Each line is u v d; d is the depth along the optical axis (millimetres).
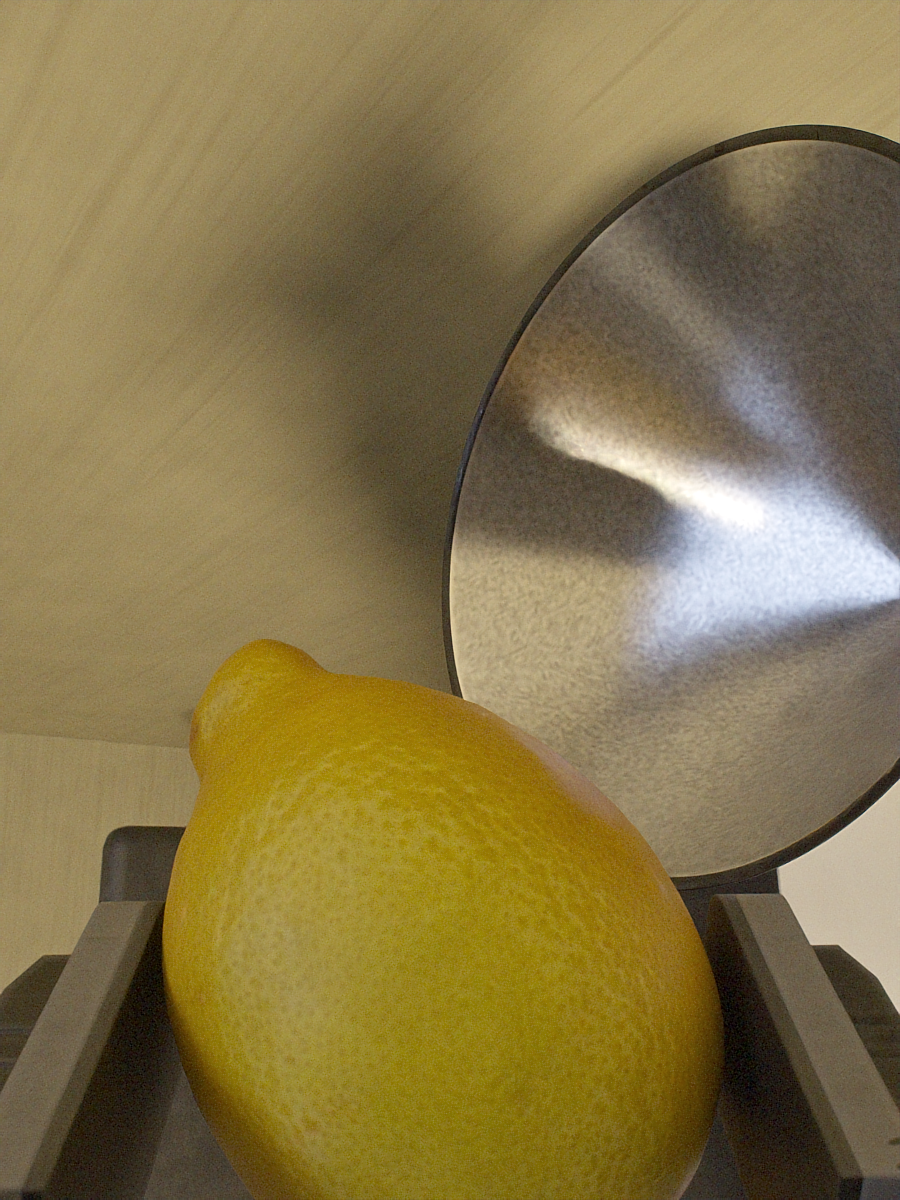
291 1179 87
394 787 92
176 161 258
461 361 349
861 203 150
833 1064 85
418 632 664
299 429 394
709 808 164
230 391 366
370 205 274
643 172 263
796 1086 85
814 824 133
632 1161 87
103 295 311
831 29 223
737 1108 102
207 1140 616
